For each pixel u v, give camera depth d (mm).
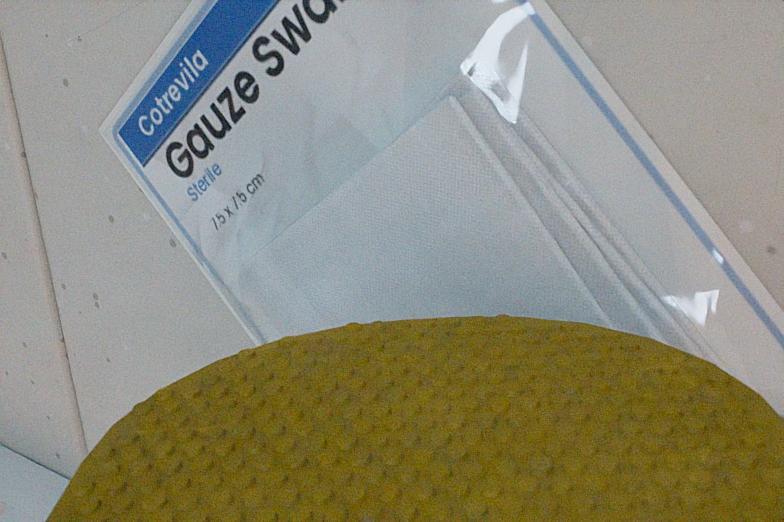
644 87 167
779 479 122
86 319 276
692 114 164
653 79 165
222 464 136
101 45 233
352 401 150
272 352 166
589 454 132
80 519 127
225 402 151
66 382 294
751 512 117
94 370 282
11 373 307
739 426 136
